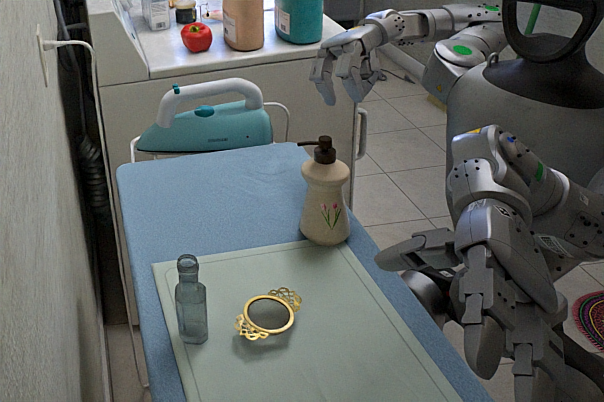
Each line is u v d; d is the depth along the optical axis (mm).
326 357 729
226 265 896
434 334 739
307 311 797
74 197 1561
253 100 1206
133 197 1089
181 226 996
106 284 2089
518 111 776
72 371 900
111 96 1547
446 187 574
